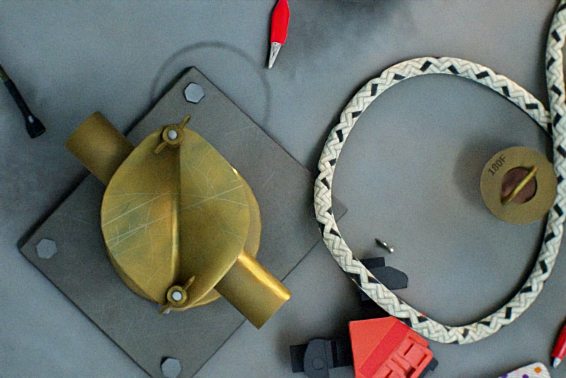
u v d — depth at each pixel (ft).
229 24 3.320
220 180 2.830
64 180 3.272
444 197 3.271
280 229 3.219
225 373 3.218
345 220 3.263
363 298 3.159
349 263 3.070
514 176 3.179
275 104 3.296
